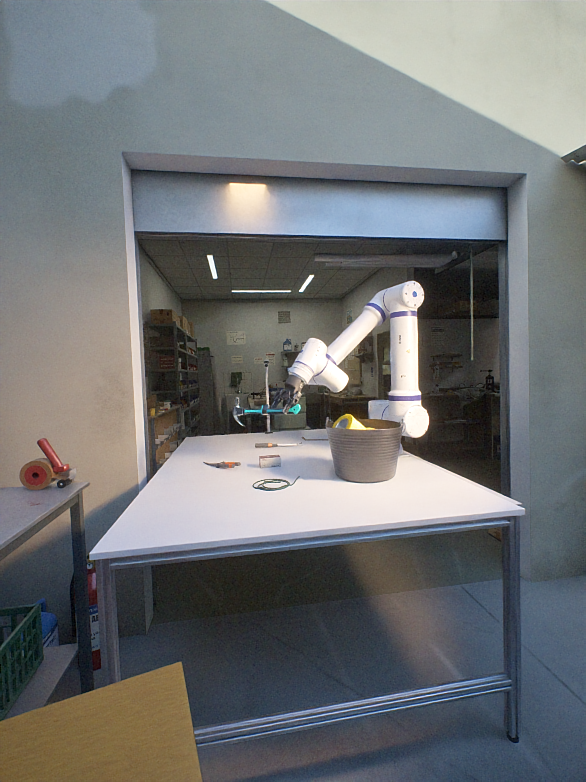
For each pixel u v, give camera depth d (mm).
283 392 1566
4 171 1637
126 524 1166
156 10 1709
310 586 2164
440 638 1710
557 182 2056
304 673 1537
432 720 1312
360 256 2909
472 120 1966
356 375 7548
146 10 1702
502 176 2049
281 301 8378
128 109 1705
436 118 1935
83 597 1416
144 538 1059
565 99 2045
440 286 7680
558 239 2070
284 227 1997
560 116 2045
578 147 2068
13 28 1622
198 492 1466
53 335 1691
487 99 1975
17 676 1279
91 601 1575
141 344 1972
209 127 1763
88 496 1738
